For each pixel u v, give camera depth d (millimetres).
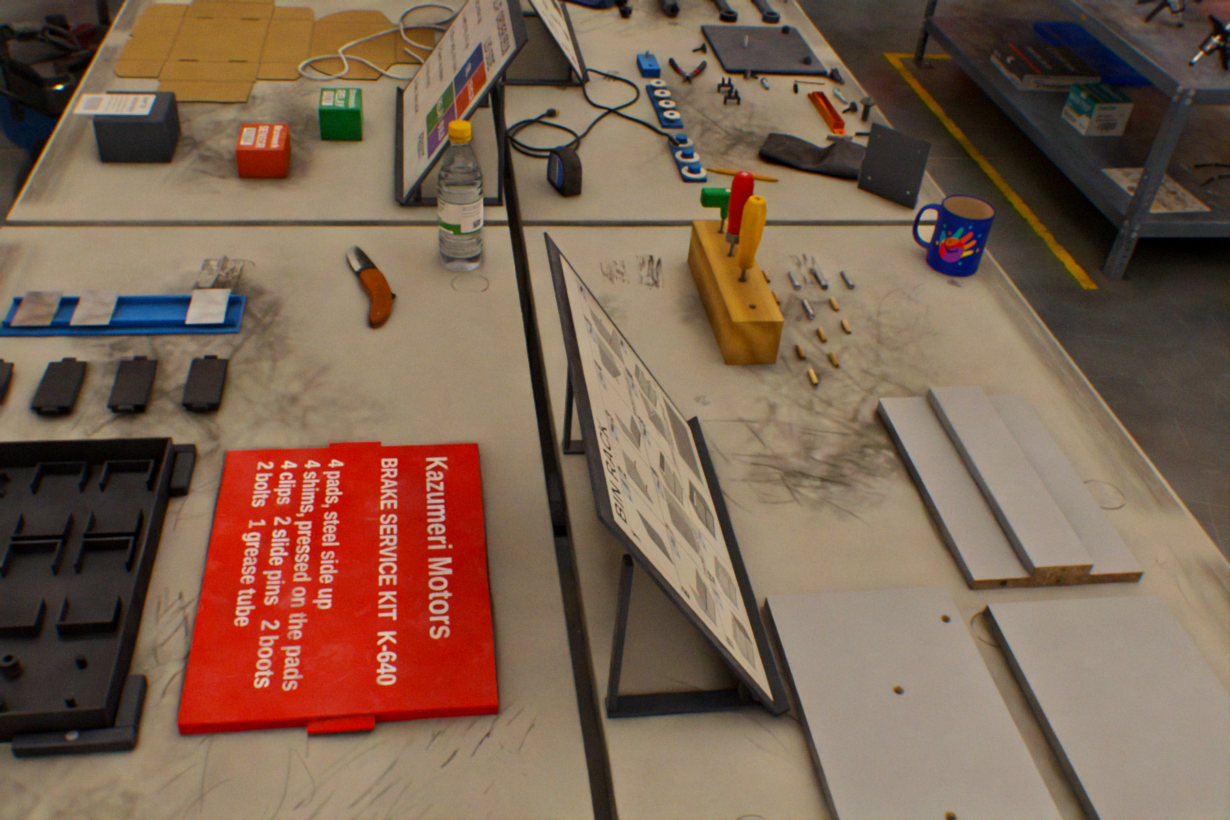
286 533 1224
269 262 1674
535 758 1045
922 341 1636
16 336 1487
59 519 1232
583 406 1007
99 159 1884
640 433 1154
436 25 2473
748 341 1535
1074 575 1261
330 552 1207
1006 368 1598
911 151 1907
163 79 2144
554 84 2258
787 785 1042
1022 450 1429
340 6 2521
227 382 1445
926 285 1760
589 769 1816
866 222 1919
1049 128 3975
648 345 1578
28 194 1778
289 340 1526
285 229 1751
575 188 1893
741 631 1120
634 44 2471
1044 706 1114
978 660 1154
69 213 1742
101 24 3294
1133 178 3702
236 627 1119
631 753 1056
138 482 1286
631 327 1610
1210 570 1306
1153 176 3356
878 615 1192
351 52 2312
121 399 1378
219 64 2217
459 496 1289
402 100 2113
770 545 1286
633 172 1990
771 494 1353
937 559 1287
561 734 1067
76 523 1230
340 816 985
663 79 2329
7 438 1333
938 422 1461
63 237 1687
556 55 2388
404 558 1208
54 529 1220
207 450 1342
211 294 1569
